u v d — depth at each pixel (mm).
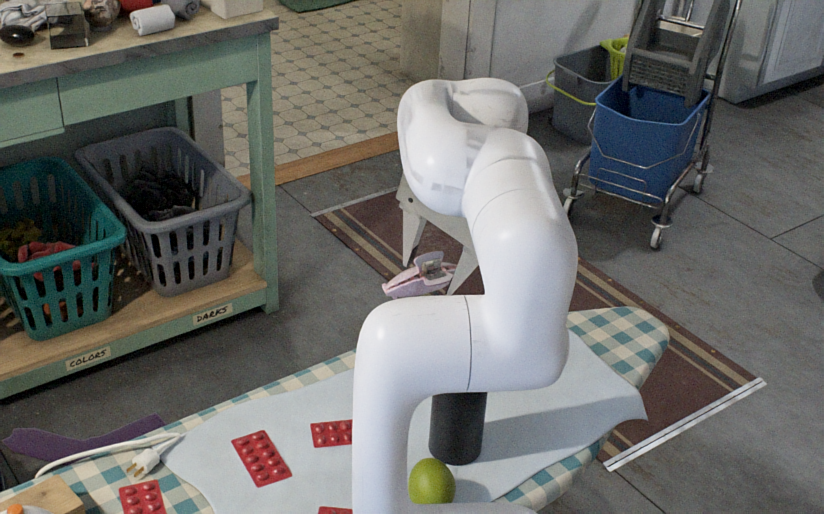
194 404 2748
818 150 4119
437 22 4210
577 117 4026
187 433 1395
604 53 4214
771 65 4289
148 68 2474
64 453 2574
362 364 858
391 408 852
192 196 3120
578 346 1587
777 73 4344
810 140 4188
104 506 1286
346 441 1394
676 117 3636
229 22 2529
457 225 1112
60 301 2751
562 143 4064
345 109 4219
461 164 898
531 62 4144
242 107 4190
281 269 3274
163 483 1322
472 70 3946
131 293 2939
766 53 4248
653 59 3420
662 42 3600
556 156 3974
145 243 2953
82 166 2973
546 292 816
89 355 2768
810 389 2916
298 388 1482
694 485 2592
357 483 895
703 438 2733
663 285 3301
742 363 2997
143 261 3064
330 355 2939
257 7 2584
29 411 2697
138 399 2754
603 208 3672
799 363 3009
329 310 3111
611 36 4353
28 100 2335
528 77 4175
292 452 1376
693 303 3228
